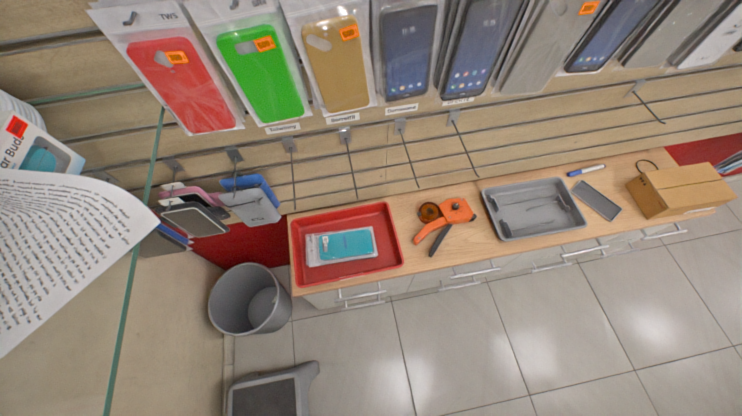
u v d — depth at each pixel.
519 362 1.184
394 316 1.285
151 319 0.812
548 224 0.901
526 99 0.657
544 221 0.906
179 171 0.647
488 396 1.134
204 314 1.082
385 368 1.191
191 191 0.628
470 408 1.119
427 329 1.254
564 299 1.291
